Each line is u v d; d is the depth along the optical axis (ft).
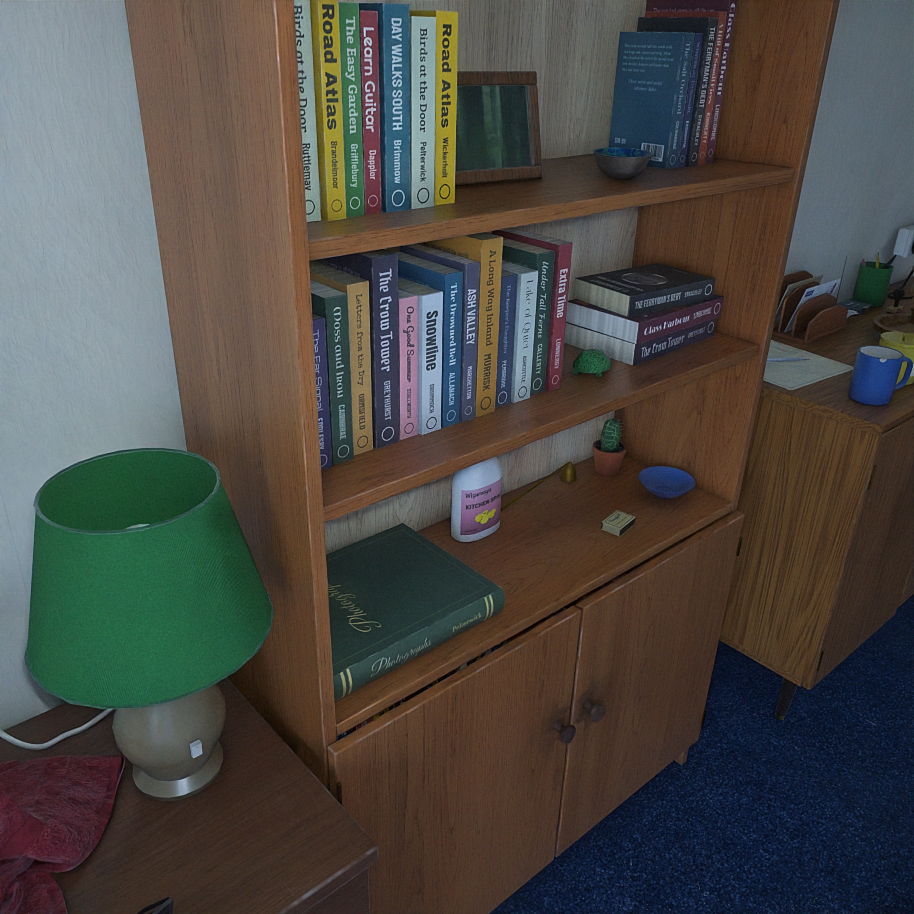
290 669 3.352
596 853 5.328
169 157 2.860
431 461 3.238
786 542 5.683
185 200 2.861
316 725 3.312
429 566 4.096
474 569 4.318
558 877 5.170
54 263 2.987
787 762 6.040
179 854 2.942
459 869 4.262
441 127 2.943
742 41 4.181
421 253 3.453
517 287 3.548
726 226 4.530
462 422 3.570
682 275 4.552
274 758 3.338
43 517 2.534
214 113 2.539
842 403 5.231
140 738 2.979
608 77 4.371
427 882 4.097
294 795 3.179
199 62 2.520
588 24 4.148
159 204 3.032
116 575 2.510
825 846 5.418
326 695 3.218
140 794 3.167
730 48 4.237
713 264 4.655
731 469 4.949
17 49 2.686
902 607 7.738
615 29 4.282
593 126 4.427
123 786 3.199
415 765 3.673
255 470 3.060
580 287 4.434
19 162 2.802
